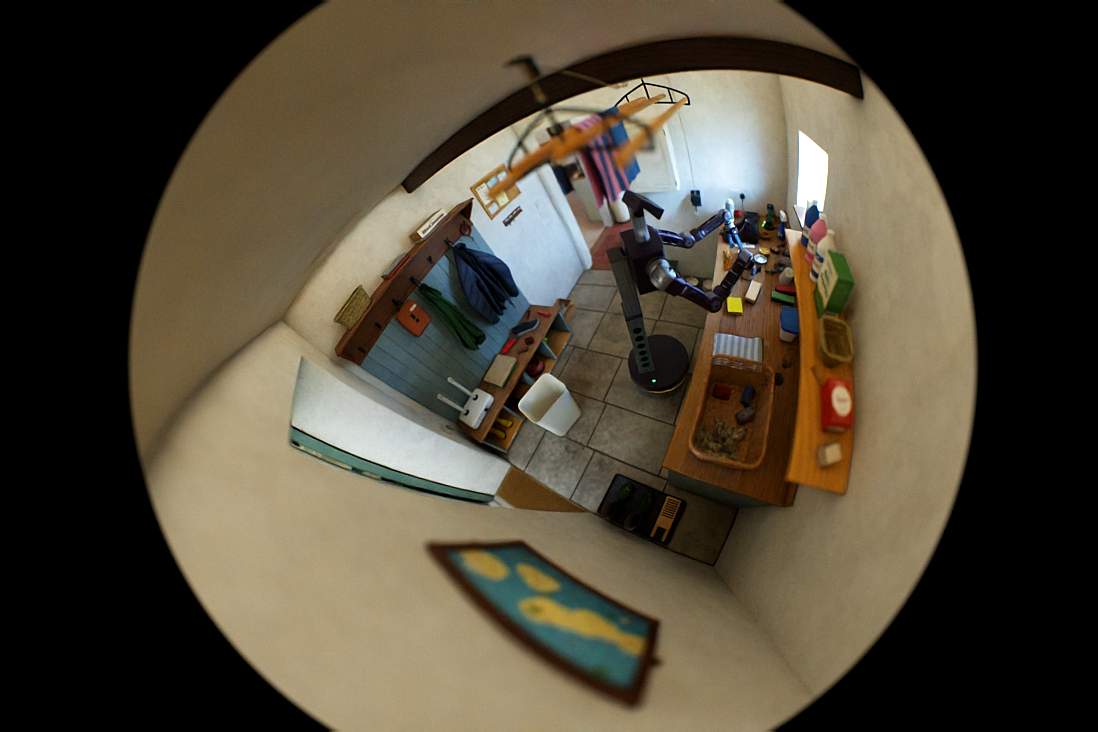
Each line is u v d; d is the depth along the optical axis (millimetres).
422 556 322
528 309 2742
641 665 185
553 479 2089
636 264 1101
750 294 1158
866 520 168
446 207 1717
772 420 853
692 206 1858
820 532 334
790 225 1203
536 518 961
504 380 2245
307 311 1110
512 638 214
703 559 1240
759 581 516
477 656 159
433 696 71
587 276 3355
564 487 2009
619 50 349
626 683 146
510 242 2344
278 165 90
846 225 405
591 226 4092
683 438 1025
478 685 110
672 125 1286
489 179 1918
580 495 1915
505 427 2532
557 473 2105
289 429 343
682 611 444
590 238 3875
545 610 312
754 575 585
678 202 1906
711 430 975
